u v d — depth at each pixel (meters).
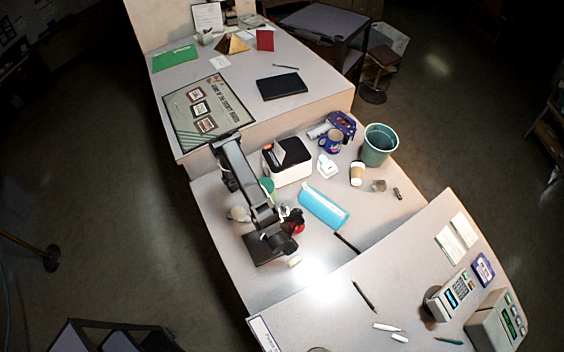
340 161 1.164
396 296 0.687
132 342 0.972
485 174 2.114
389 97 2.694
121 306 1.665
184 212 2.079
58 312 1.574
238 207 1.000
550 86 3.321
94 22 3.579
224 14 1.553
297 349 0.632
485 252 0.714
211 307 1.684
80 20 3.337
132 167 2.349
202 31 1.417
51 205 2.166
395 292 0.694
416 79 2.896
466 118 2.533
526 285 1.439
